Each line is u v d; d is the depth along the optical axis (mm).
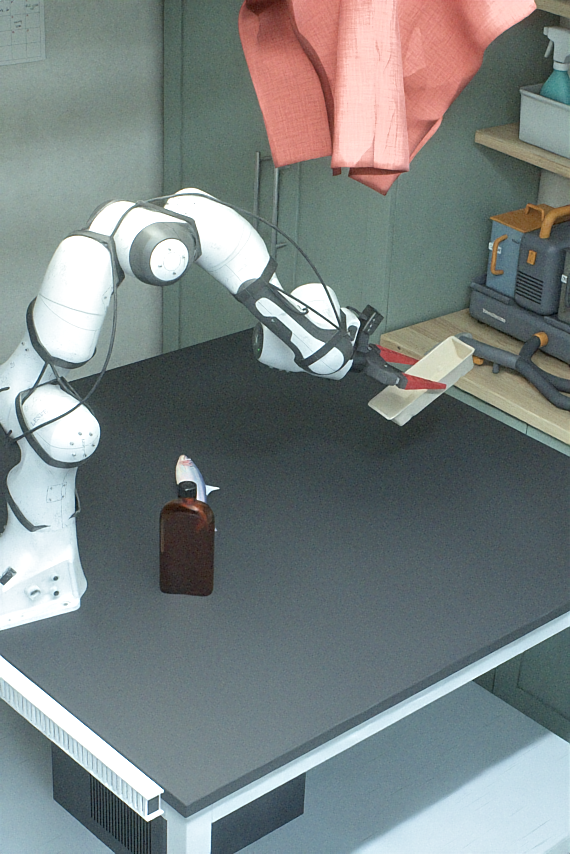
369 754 3466
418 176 3675
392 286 3766
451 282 3916
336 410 3458
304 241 3916
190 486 2687
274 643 2683
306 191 3854
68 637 2639
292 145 1679
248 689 2566
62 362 2537
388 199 3645
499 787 3414
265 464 3217
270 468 3205
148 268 2505
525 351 3680
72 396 2544
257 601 2787
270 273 2687
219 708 2515
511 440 3418
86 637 2644
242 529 2991
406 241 3737
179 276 2545
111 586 2782
